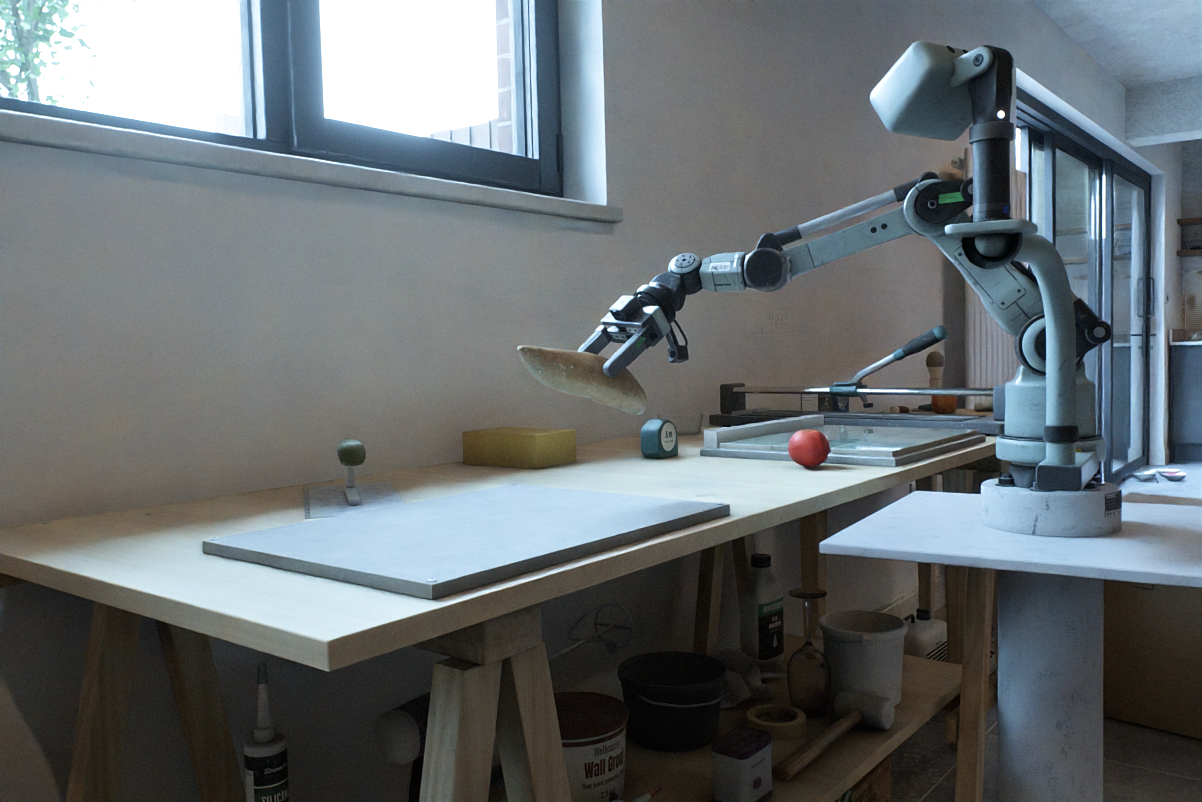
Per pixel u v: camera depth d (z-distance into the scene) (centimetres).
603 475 146.1
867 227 116.0
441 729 80.2
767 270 116.9
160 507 125.7
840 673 185.4
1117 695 251.5
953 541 103.2
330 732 153.4
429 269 167.9
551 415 193.2
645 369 217.6
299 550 89.5
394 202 161.7
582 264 199.9
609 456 171.3
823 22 283.7
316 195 149.9
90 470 124.2
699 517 104.8
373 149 169.7
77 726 117.1
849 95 298.1
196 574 86.3
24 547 100.9
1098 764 108.2
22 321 117.8
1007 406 110.5
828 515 291.1
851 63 298.9
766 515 112.1
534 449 155.6
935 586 358.2
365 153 168.4
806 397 255.9
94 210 124.1
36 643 119.5
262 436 143.3
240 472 140.6
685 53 228.1
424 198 166.8
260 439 143.0
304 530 99.6
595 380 112.1
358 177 152.9
